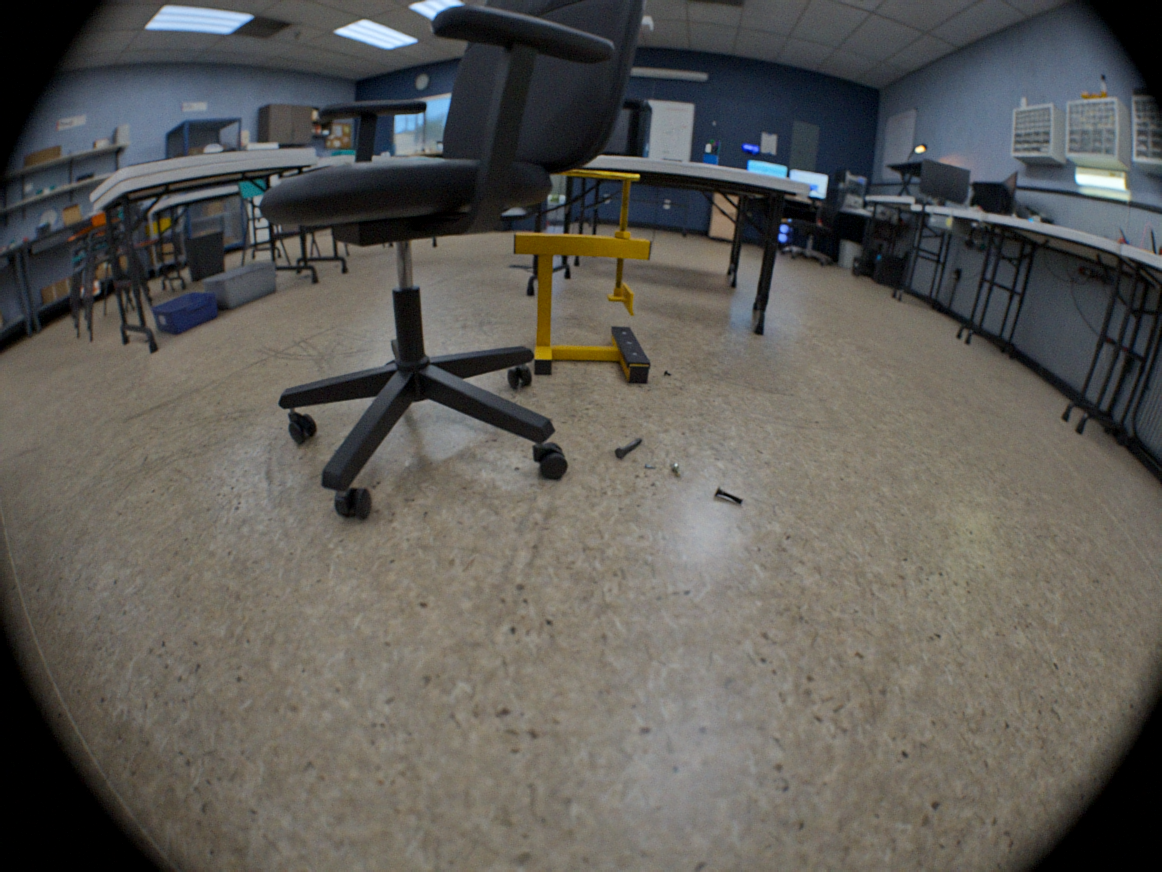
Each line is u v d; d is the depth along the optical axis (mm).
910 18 2084
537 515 666
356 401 940
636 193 5758
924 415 1098
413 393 763
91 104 1427
